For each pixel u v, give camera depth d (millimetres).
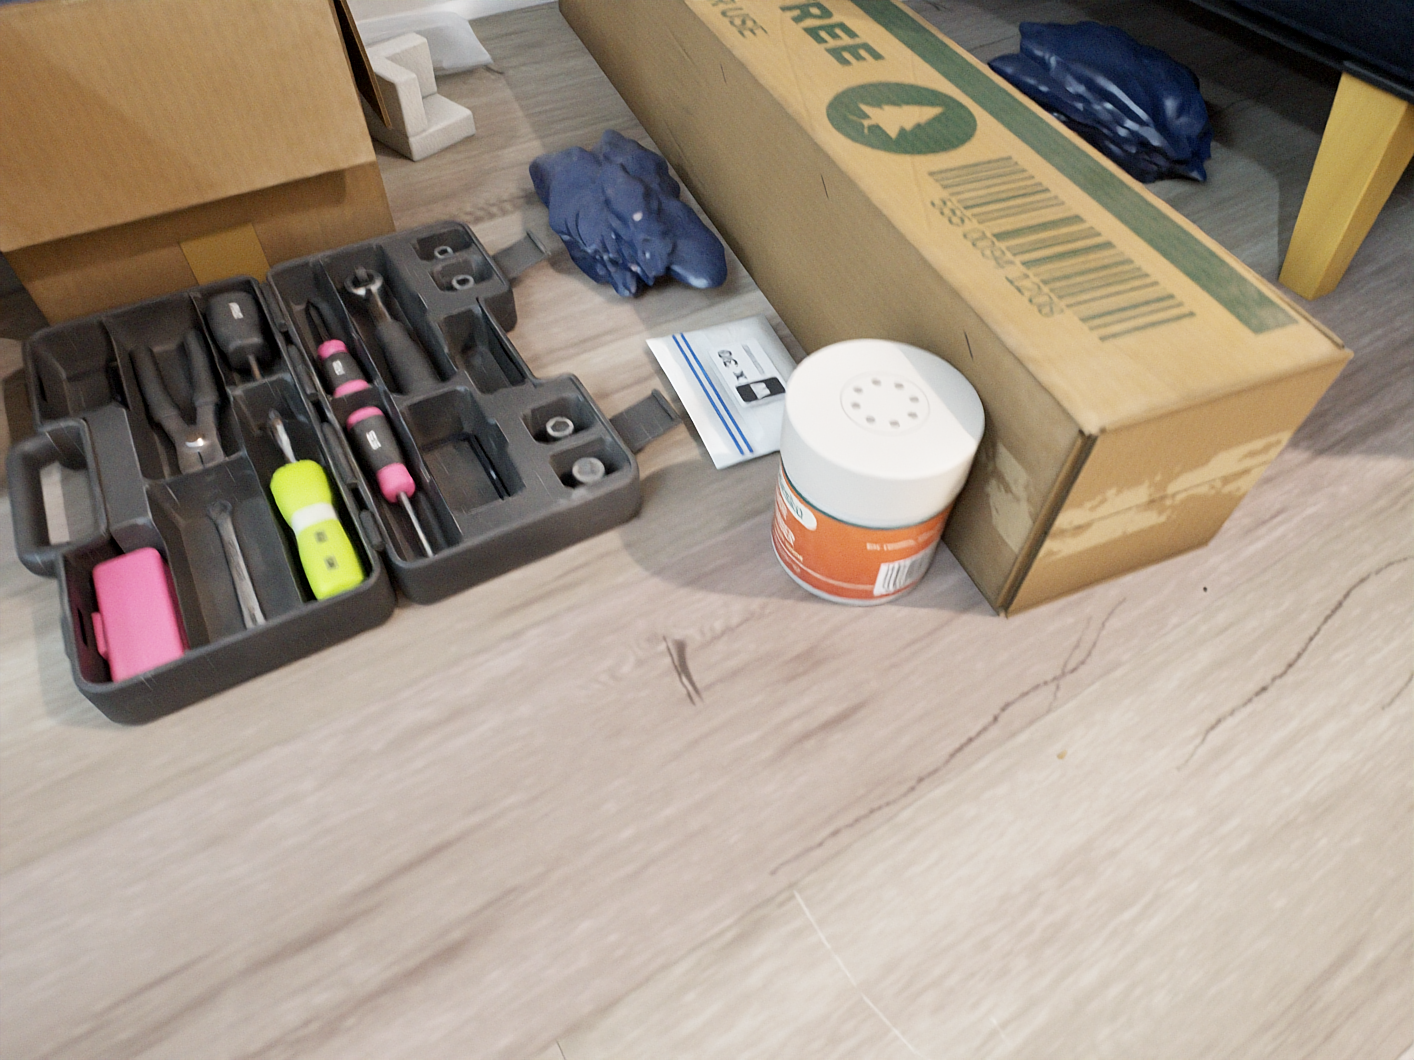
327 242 659
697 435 576
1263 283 451
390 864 400
